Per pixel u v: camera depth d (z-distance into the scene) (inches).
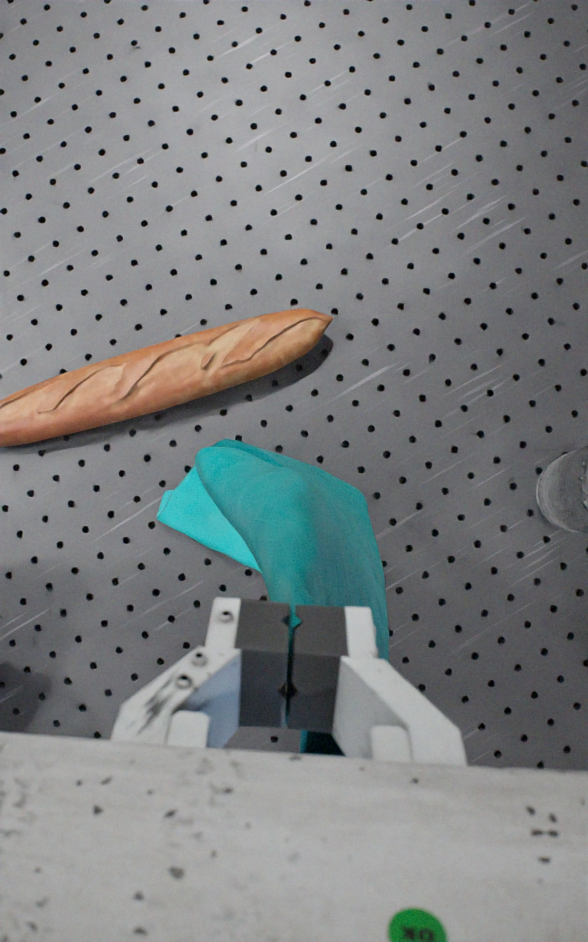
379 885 3.33
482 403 25.34
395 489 25.26
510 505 25.07
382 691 4.91
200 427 26.16
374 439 25.41
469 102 26.10
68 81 26.76
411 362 25.54
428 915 3.20
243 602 5.73
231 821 3.58
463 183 25.90
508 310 25.82
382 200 25.98
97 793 3.67
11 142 26.68
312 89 26.36
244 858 3.41
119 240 26.63
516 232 25.71
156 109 26.54
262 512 9.36
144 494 25.59
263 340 24.42
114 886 3.25
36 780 3.71
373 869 3.40
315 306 25.81
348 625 5.55
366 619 5.62
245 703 5.47
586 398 25.21
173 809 3.62
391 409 25.45
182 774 3.80
